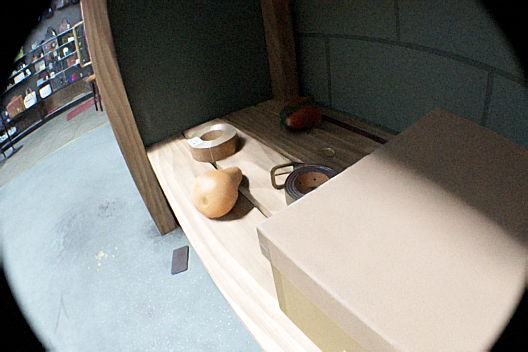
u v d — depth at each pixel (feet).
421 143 0.723
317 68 2.268
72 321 1.415
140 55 1.636
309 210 0.550
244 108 2.407
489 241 0.371
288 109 1.687
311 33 2.093
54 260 2.009
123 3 1.322
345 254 0.440
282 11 1.925
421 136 0.761
